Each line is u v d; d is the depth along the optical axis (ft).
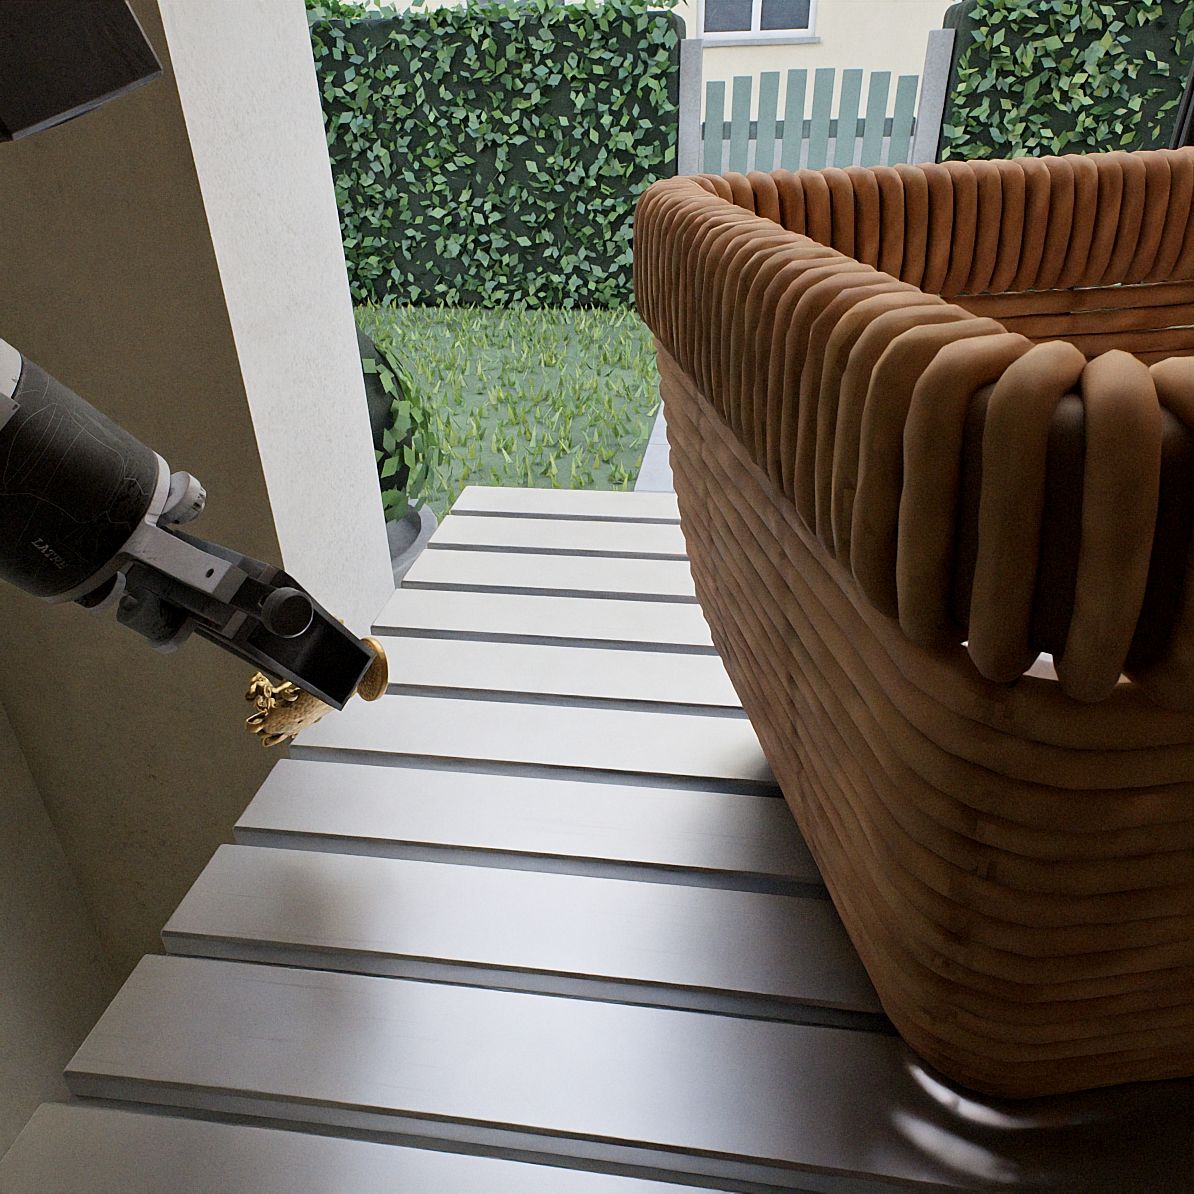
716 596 1.172
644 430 10.297
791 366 0.629
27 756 2.864
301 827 1.319
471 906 1.187
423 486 4.462
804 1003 1.061
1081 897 0.599
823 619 0.716
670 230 0.973
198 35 1.901
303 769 1.429
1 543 0.831
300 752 1.483
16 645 2.643
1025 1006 0.681
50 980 3.047
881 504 0.523
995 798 0.550
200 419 2.196
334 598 2.673
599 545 2.083
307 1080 0.990
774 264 0.700
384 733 1.503
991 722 0.517
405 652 1.712
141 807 2.900
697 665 1.655
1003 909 0.606
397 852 1.299
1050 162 1.264
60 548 0.854
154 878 3.061
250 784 2.777
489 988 1.127
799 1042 1.015
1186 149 1.299
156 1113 1.006
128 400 2.201
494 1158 0.917
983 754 0.534
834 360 0.562
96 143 1.920
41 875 2.973
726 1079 0.980
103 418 0.895
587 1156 0.945
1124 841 0.556
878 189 1.231
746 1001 1.073
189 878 3.034
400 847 1.294
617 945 1.130
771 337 0.682
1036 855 0.564
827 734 0.768
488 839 1.290
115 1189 0.902
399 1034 1.033
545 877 1.227
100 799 2.911
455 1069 0.996
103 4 0.761
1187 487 0.422
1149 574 0.445
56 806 2.958
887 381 0.499
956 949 0.657
